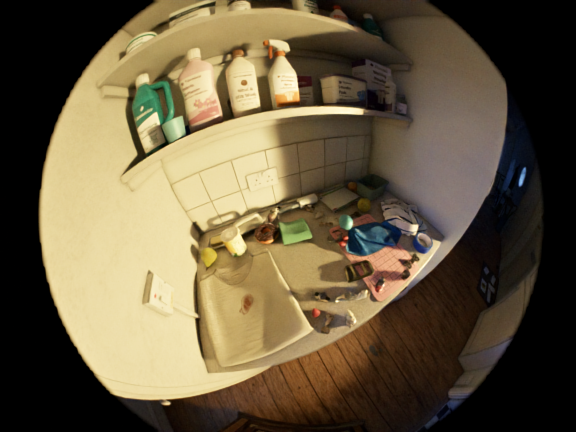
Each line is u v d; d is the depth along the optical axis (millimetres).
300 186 760
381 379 472
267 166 626
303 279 457
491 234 903
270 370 700
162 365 103
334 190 779
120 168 184
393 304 966
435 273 1027
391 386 379
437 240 451
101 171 113
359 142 725
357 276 433
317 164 718
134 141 236
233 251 526
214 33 124
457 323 490
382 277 401
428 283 985
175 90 280
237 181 615
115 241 149
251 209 727
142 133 211
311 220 669
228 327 330
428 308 793
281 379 635
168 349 155
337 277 444
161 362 108
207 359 244
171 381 86
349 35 187
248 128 486
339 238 544
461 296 668
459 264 949
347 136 681
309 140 629
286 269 493
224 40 174
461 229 351
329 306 374
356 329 892
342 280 433
